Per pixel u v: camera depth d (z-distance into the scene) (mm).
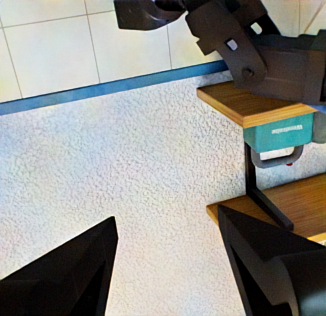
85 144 882
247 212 982
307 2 895
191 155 972
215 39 314
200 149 973
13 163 850
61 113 840
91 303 129
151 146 932
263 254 106
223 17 303
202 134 959
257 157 871
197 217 1052
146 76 848
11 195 876
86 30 778
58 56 781
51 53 775
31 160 859
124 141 907
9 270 946
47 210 916
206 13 309
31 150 851
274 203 1003
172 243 1063
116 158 918
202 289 1159
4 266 938
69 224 947
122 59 821
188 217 1044
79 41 782
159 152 943
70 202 925
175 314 1164
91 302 130
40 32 755
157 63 846
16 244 926
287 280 85
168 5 354
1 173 850
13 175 860
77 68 801
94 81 821
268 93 319
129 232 1008
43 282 93
